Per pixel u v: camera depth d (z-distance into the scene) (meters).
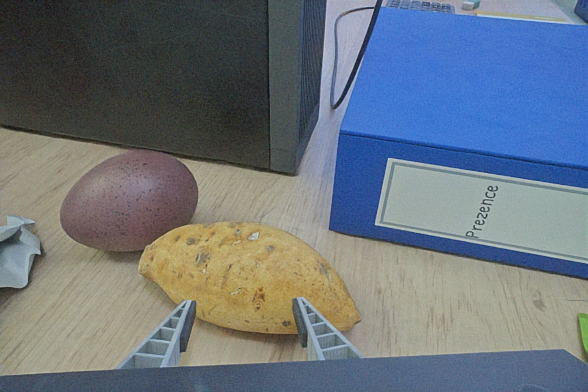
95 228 0.216
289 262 0.184
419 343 0.207
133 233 0.220
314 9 0.282
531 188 0.214
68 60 0.299
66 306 0.218
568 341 0.211
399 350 0.204
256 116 0.290
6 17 0.289
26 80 0.319
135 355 0.122
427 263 0.251
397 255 0.256
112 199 0.213
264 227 0.200
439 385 0.068
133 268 0.240
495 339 0.211
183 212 0.233
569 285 0.241
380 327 0.214
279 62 0.261
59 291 0.225
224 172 0.320
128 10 0.264
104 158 0.330
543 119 0.239
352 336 0.209
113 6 0.265
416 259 0.253
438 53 0.326
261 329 0.190
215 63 0.272
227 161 0.333
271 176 0.318
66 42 0.290
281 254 0.185
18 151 0.334
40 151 0.336
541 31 0.385
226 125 0.301
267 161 0.312
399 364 0.074
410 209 0.242
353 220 0.258
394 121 0.231
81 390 0.064
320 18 0.312
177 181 0.229
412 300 0.229
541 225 0.227
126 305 0.220
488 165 0.213
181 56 0.275
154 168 0.224
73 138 0.353
